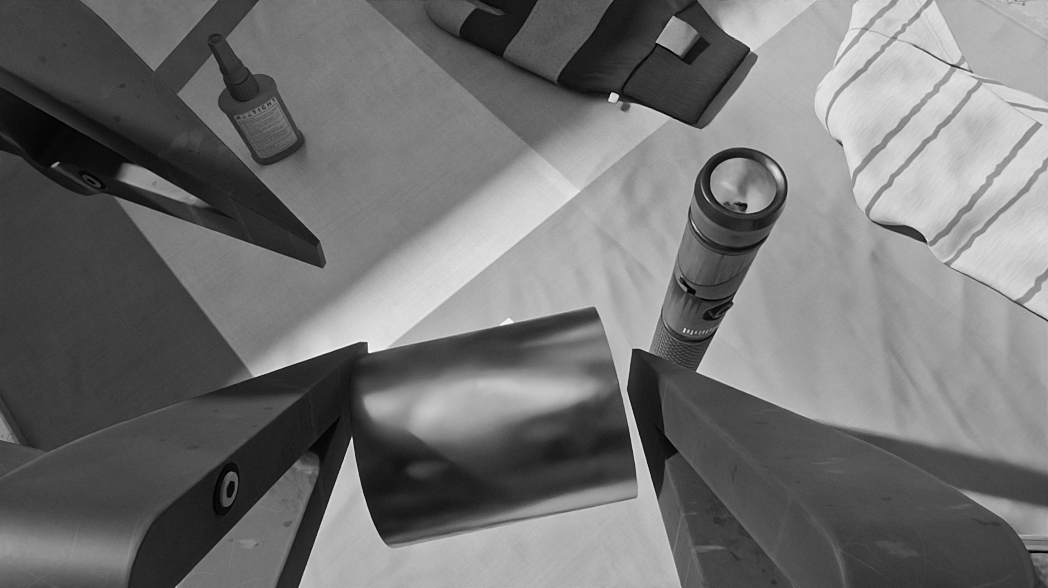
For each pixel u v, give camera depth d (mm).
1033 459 425
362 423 121
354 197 519
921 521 75
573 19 549
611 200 510
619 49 545
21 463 112
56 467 79
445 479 120
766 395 447
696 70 541
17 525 69
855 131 495
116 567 67
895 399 443
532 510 125
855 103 503
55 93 129
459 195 516
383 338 473
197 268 500
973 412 438
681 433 116
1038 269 466
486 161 528
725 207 223
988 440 431
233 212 143
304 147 539
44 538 68
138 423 93
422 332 474
